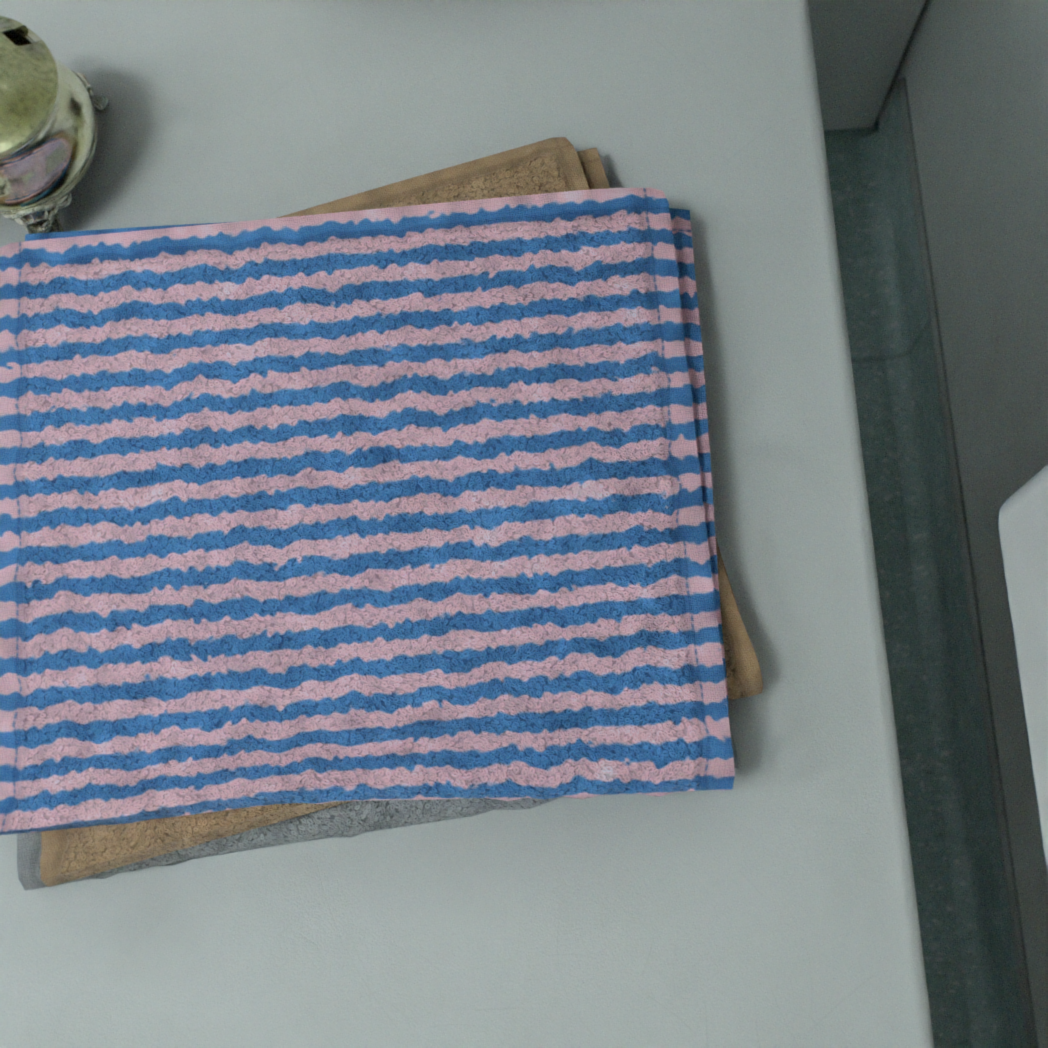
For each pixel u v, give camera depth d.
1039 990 1.080
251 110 0.528
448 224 0.488
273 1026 0.452
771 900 0.456
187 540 0.465
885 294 1.351
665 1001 0.450
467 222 0.488
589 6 0.534
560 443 0.469
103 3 0.540
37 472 0.472
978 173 1.097
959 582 1.211
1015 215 1.019
